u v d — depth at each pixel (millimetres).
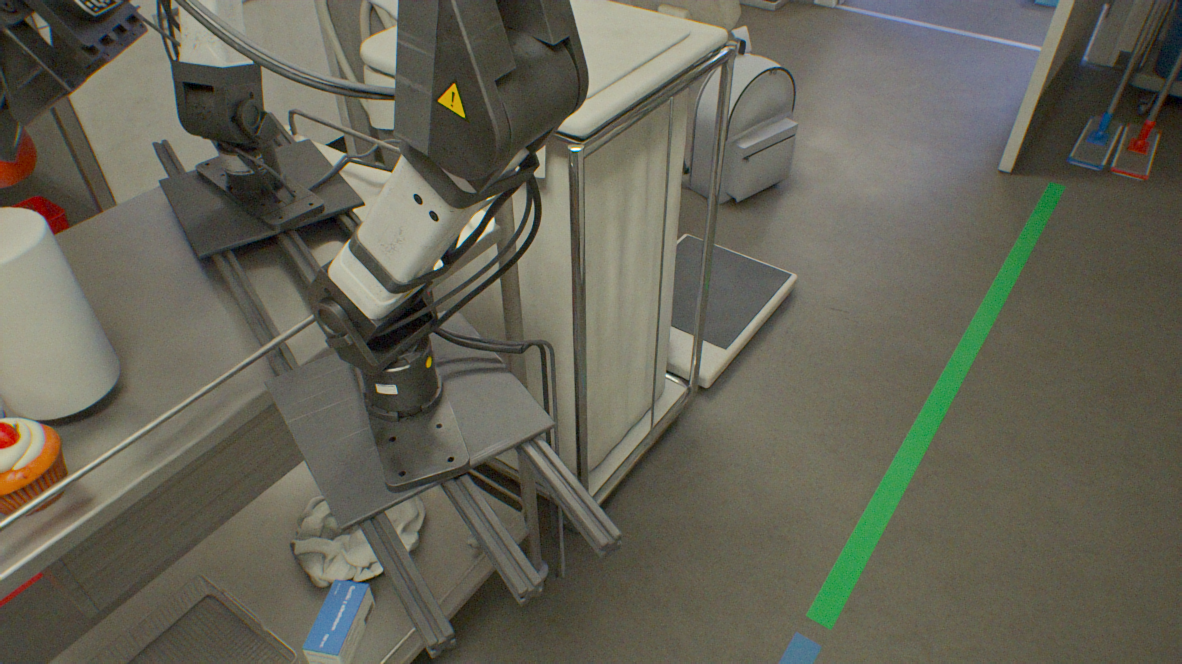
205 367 811
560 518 980
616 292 1399
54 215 2201
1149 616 1524
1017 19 3796
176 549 801
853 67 3401
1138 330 2136
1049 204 2596
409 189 523
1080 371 2021
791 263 2368
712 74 2479
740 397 1961
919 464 1802
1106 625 1511
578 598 1560
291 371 768
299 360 818
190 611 1276
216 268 936
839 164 2796
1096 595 1558
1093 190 2659
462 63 409
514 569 613
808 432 1875
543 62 452
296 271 931
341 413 726
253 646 1232
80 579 723
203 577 1259
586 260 1285
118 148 2155
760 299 2149
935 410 1924
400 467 667
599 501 1596
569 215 1130
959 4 3948
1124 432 1869
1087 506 1714
